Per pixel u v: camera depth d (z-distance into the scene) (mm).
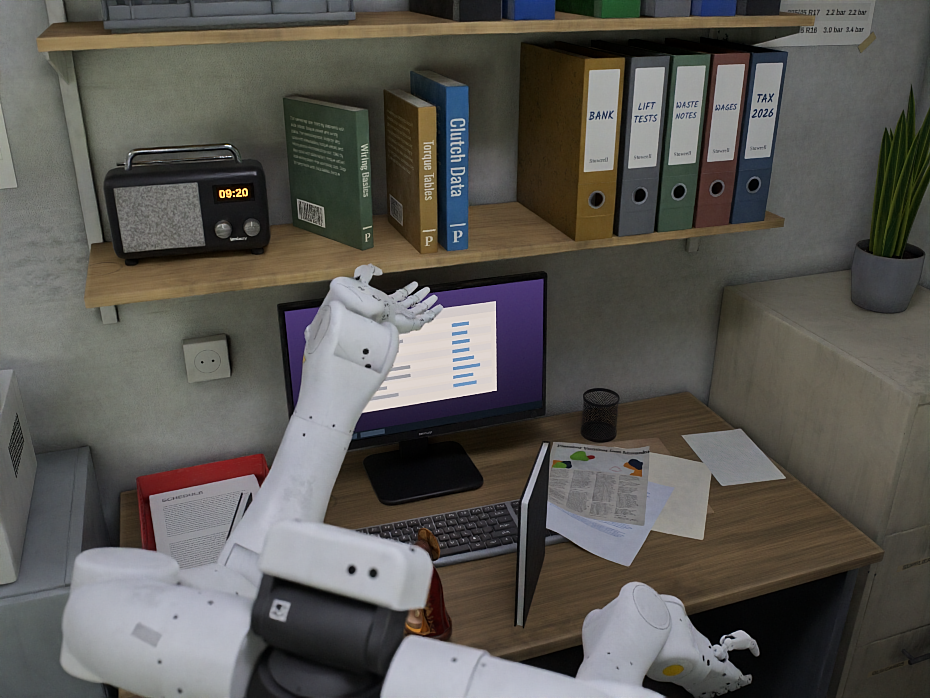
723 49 1597
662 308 2069
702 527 1678
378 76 1630
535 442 1970
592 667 1038
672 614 1180
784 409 1946
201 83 1531
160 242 1434
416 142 1431
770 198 2046
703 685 1259
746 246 2079
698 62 1504
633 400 2152
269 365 1791
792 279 2147
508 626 1438
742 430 2011
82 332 1636
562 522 1660
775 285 2109
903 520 1729
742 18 1501
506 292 1729
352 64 1605
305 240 1573
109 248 1534
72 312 1615
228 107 1563
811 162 2044
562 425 2039
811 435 1870
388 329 1107
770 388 1983
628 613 1106
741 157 1613
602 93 1468
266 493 1043
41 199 1519
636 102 1495
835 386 1778
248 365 1775
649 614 1123
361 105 1641
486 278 1719
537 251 1550
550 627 1436
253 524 1032
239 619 703
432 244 1501
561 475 1846
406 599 672
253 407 1816
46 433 1690
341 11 1302
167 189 1402
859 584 1787
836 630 1715
